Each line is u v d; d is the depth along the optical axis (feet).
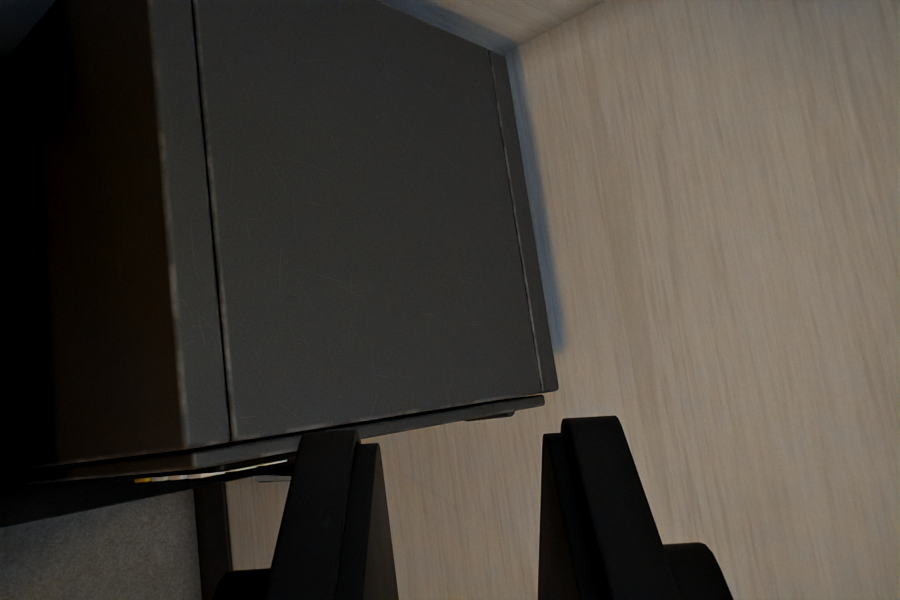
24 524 3.512
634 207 2.399
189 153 1.445
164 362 1.369
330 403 1.579
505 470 2.724
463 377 1.927
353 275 1.707
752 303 2.139
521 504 2.672
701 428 2.231
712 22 2.240
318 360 1.578
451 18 2.461
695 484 2.239
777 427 2.084
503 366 2.066
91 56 1.626
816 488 2.012
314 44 1.768
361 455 0.217
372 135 1.856
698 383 2.241
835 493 1.980
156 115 1.417
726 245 2.194
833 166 2.003
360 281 1.720
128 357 1.469
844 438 1.968
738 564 2.147
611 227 2.454
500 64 2.391
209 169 1.476
